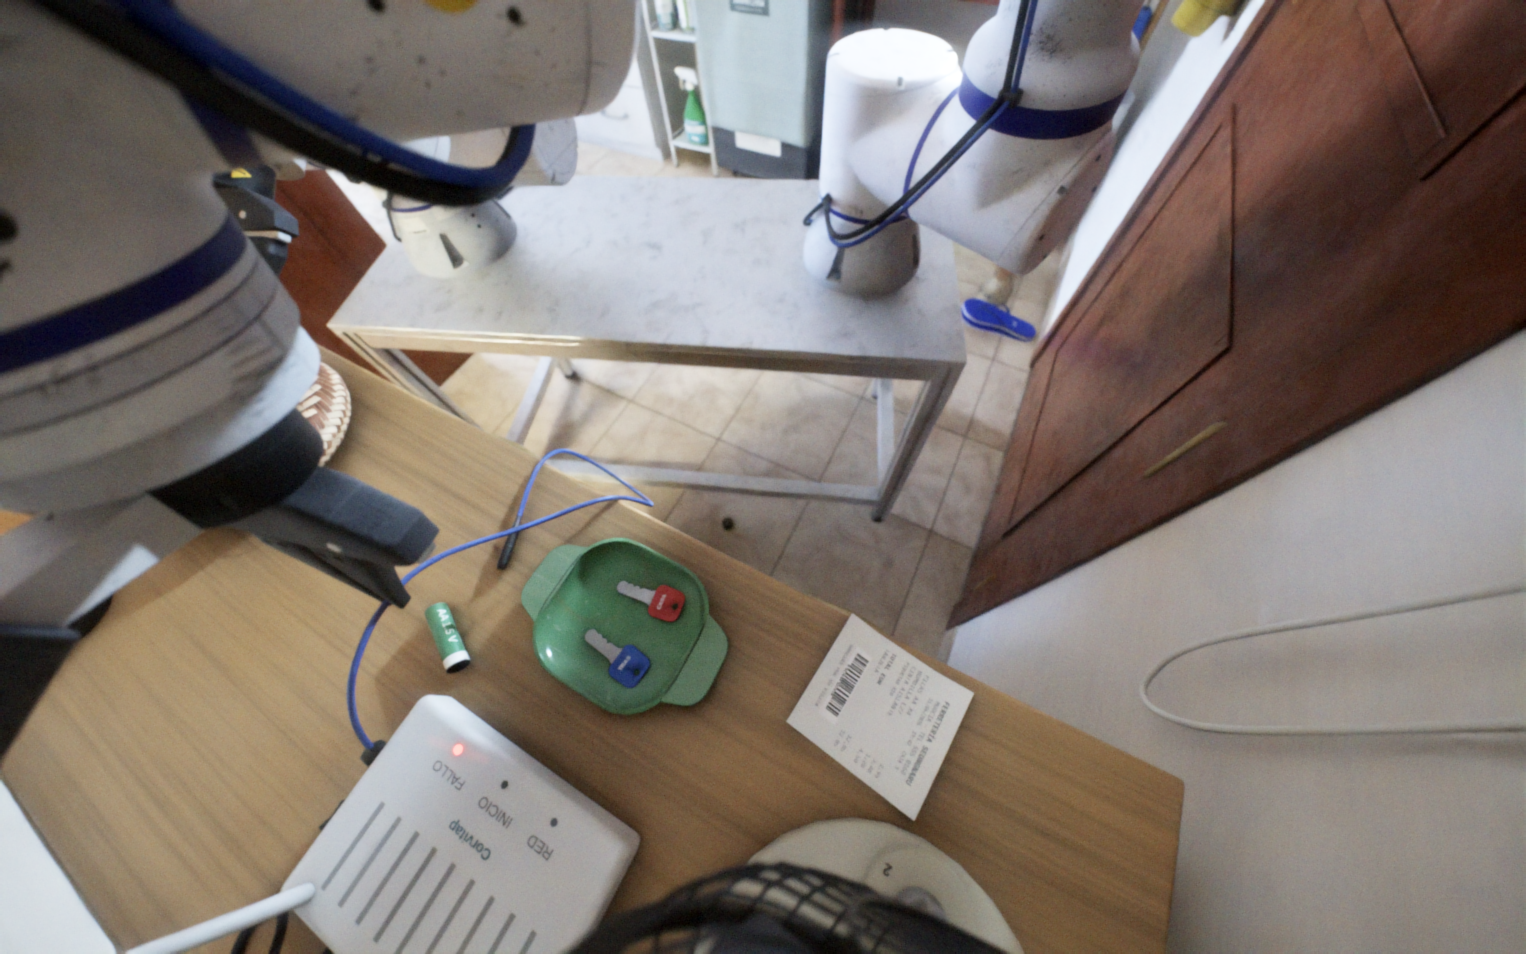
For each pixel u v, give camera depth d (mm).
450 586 332
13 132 81
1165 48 1371
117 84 86
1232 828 266
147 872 252
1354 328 331
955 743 274
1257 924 230
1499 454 213
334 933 217
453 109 135
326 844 235
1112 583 511
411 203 706
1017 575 787
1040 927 232
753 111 1698
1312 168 455
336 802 269
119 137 93
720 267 787
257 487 157
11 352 90
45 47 76
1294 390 353
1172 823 250
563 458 1377
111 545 131
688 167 2110
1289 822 238
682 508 1284
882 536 1224
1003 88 399
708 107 1769
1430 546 228
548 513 358
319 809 267
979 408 1408
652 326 726
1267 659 293
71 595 123
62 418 101
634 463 1360
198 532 153
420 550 187
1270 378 400
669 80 1967
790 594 321
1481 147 281
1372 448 281
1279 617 297
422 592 331
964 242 562
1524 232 229
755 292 754
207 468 143
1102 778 262
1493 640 188
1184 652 337
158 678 306
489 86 134
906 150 531
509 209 897
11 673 108
